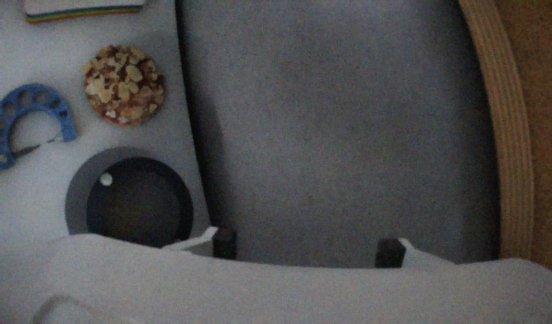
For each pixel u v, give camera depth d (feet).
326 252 0.696
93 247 0.245
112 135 0.806
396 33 0.462
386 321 0.171
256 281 0.229
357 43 0.529
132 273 0.214
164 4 0.974
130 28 0.865
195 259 0.260
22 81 0.575
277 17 0.674
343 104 0.587
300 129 0.692
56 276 0.177
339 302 0.200
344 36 0.548
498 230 0.366
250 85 0.801
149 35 0.924
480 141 0.386
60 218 0.648
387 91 0.505
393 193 0.534
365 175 0.578
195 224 1.000
